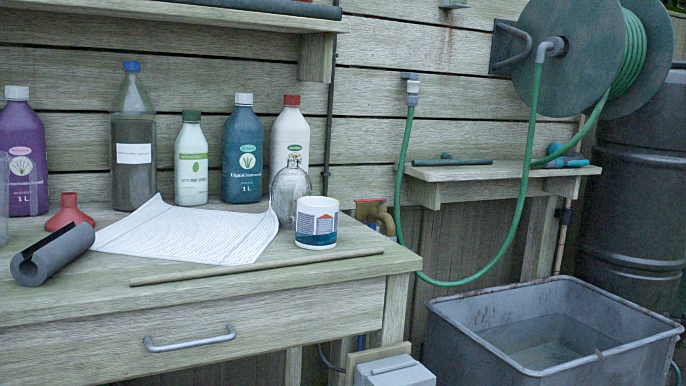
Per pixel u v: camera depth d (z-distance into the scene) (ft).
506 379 4.195
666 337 4.699
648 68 4.503
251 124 3.813
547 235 6.181
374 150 4.718
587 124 4.297
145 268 2.601
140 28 3.607
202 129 3.966
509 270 6.801
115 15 3.374
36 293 2.240
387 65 4.582
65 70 3.452
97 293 2.287
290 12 3.464
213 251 2.878
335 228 3.077
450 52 4.860
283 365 4.625
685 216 5.477
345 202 4.701
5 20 3.231
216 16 3.228
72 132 3.557
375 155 4.735
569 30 4.430
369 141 4.673
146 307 2.344
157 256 2.745
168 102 3.807
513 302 5.733
